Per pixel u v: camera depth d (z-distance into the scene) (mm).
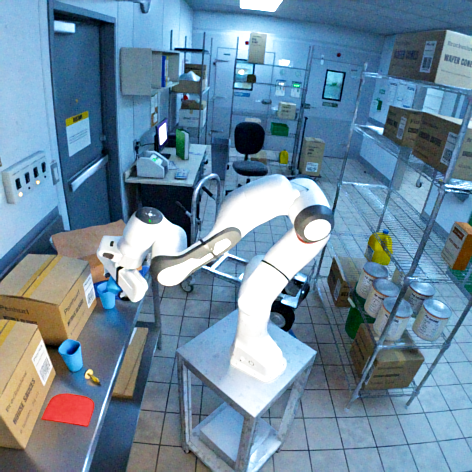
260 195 794
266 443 1547
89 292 1220
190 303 2651
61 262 1158
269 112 6790
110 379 1001
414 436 1750
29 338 826
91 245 1387
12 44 1146
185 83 4121
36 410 832
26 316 1012
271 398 1053
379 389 1853
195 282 2899
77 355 976
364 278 1891
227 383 1091
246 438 1072
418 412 1900
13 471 693
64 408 880
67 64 1814
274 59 6262
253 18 5869
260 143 4505
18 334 826
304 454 1641
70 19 1736
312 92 6558
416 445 1697
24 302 980
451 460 1606
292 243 924
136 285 903
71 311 1072
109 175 2750
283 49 6169
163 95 4203
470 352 2384
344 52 6195
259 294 948
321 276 3167
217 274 2605
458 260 1445
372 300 1760
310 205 800
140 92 2552
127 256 855
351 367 2214
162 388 1930
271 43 6109
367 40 6070
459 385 2094
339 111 6754
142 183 2940
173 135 3886
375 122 6440
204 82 4603
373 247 2237
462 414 1881
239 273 3085
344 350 2351
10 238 1323
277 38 6063
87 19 1896
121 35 2382
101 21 2041
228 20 5878
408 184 6161
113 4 2107
